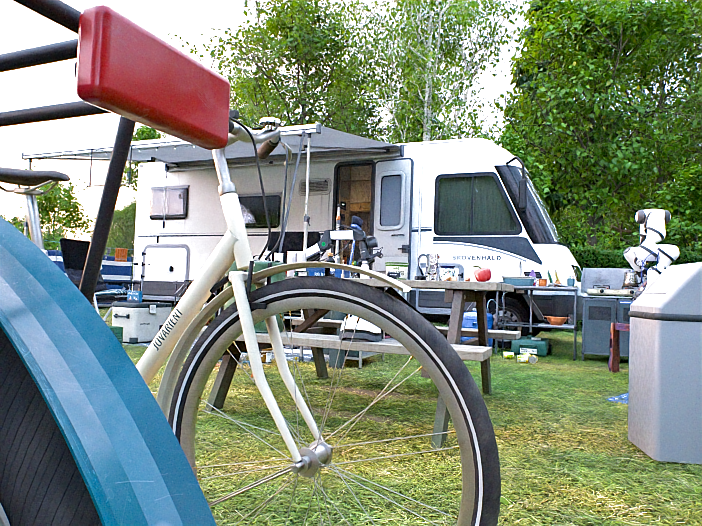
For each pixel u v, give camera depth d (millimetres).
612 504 1775
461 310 2688
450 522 1575
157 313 6162
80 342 263
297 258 3278
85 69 197
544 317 6466
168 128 232
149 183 8999
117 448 236
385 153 7358
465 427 932
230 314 1122
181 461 250
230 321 1125
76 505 228
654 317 2298
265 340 2680
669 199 12024
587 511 1709
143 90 213
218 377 2921
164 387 1187
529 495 1859
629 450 2439
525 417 3014
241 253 1125
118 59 202
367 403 3158
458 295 2706
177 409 1165
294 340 2616
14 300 259
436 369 957
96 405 243
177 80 231
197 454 2171
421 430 2622
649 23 14295
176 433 1166
